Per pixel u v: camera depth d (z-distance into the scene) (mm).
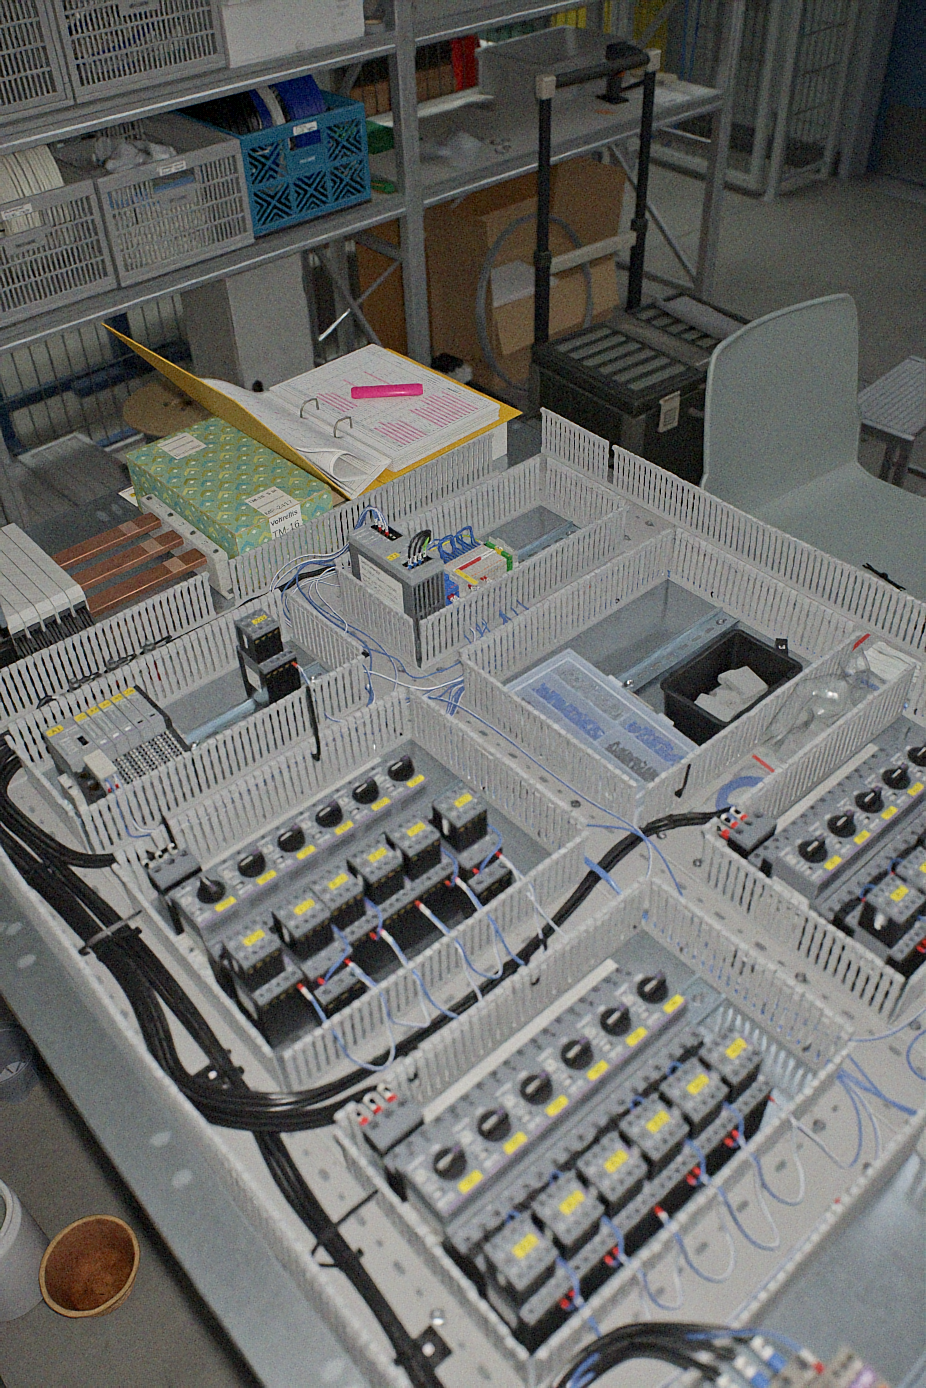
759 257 4454
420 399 1709
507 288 3661
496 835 1205
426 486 1627
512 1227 787
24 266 2454
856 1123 957
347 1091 996
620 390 2743
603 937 1057
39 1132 1907
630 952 1093
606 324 3009
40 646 1366
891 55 4770
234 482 1556
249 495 1530
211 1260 895
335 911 1000
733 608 1450
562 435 1703
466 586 1469
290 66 2470
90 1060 1028
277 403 1713
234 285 2928
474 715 1320
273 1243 870
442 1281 864
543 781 1260
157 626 1429
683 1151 866
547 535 1590
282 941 993
